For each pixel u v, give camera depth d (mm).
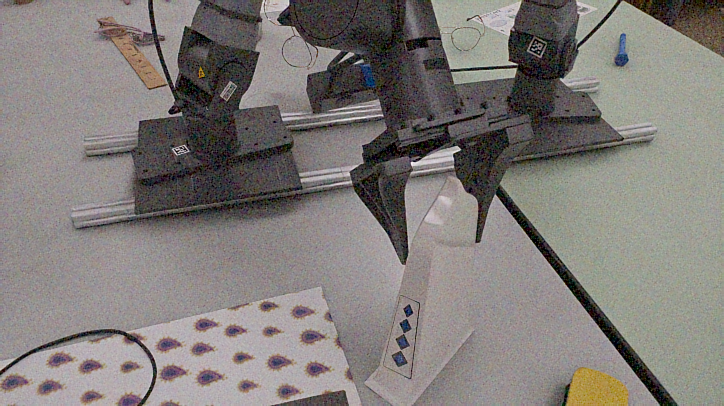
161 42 1016
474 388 505
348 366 515
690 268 627
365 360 524
